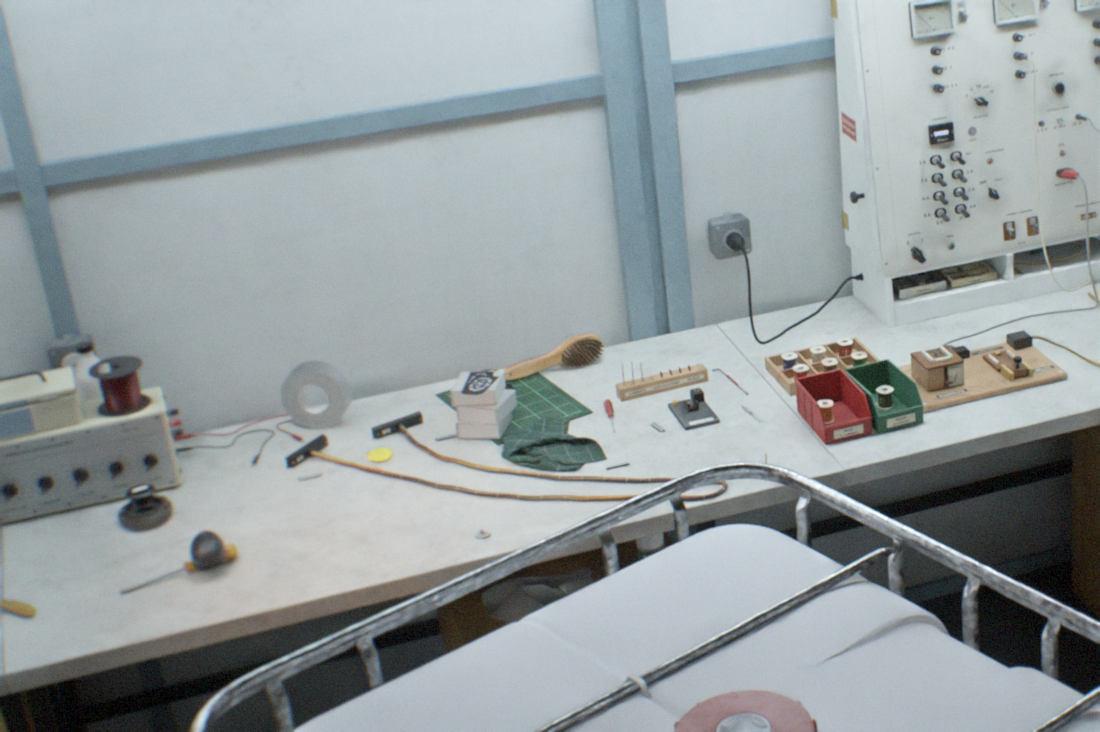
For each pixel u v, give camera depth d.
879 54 4.106
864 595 2.834
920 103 4.171
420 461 3.803
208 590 3.395
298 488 3.724
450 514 3.604
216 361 3.956
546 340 4.234
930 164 4.217
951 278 4.385
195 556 3.409
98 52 3.636
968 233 4.296
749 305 4.224
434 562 3.448
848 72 4.150
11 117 3.600
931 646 2.727
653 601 2.838
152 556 3.512
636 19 4.016
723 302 4.373
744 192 4.288
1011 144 4.282
